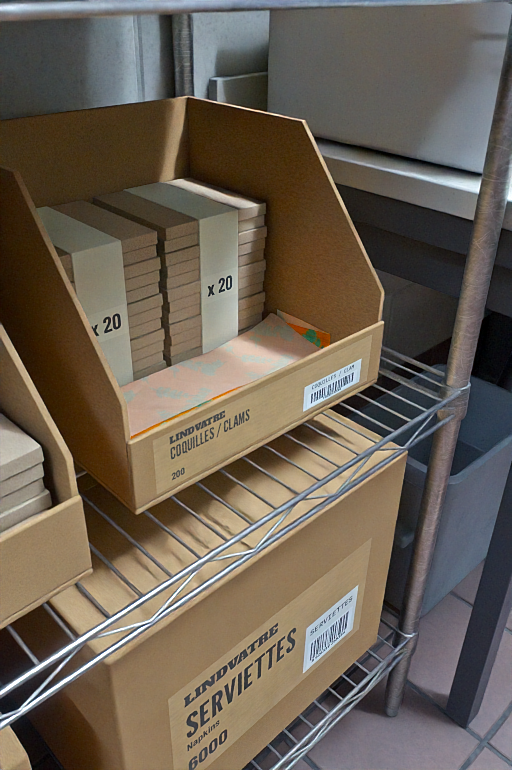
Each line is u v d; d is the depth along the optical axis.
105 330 0.634
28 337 0.567
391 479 0.726
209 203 0.705
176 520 0.631
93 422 0.530
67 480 0.441
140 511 0.534
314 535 0.651
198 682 0.603
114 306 0.631
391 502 0.749
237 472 0.692
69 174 0.702
